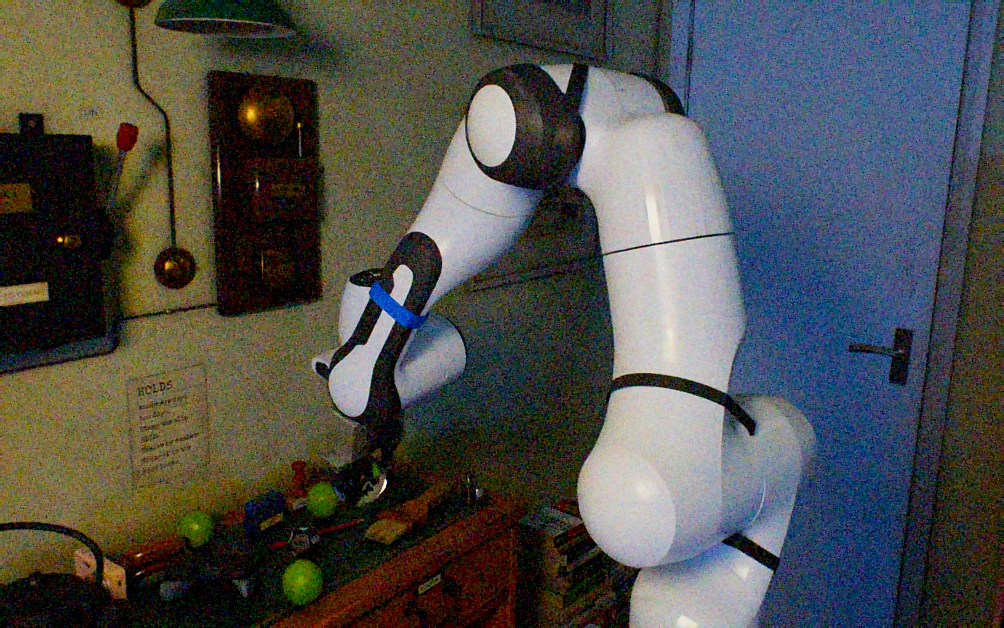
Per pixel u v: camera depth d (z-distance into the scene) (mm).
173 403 1289
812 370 2334
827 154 2227
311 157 1420
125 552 1258
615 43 2247
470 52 1759
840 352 2282
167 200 1237
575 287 2246
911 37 2072
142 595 1122
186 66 1234
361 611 1129
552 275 2142
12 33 1037
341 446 1127
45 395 1129
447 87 1714
